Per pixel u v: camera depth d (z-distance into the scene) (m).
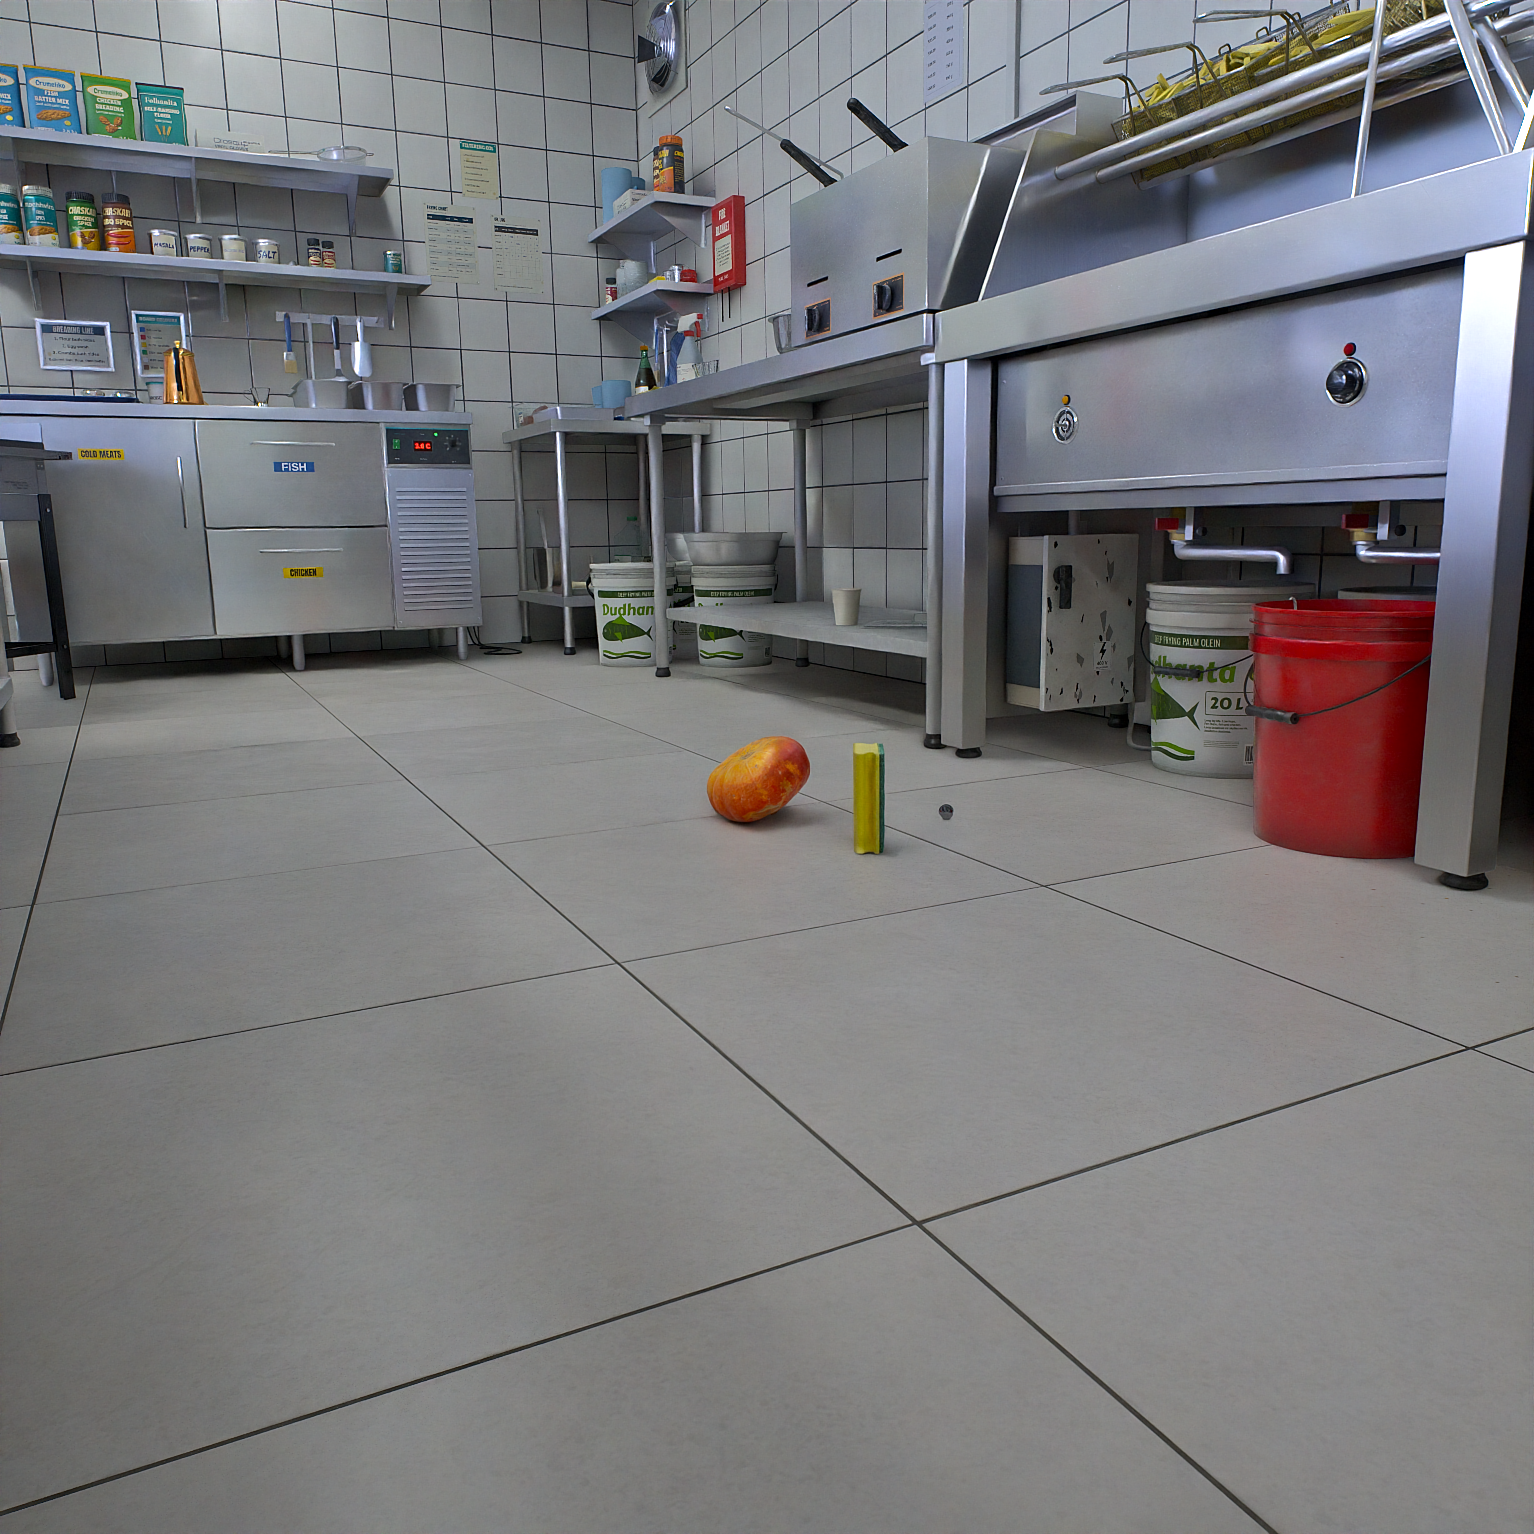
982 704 2.544
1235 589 2.225
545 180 5.132
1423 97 2.132
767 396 3.656
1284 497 1.863
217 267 4.400
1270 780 1.829
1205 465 1.988
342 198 4.794
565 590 4.764
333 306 4.842
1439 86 1.968
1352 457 1.749
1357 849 1.755
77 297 4.452
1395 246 1.563
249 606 4.244
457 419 4.453
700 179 4.776
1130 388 2.117
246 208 4.651
